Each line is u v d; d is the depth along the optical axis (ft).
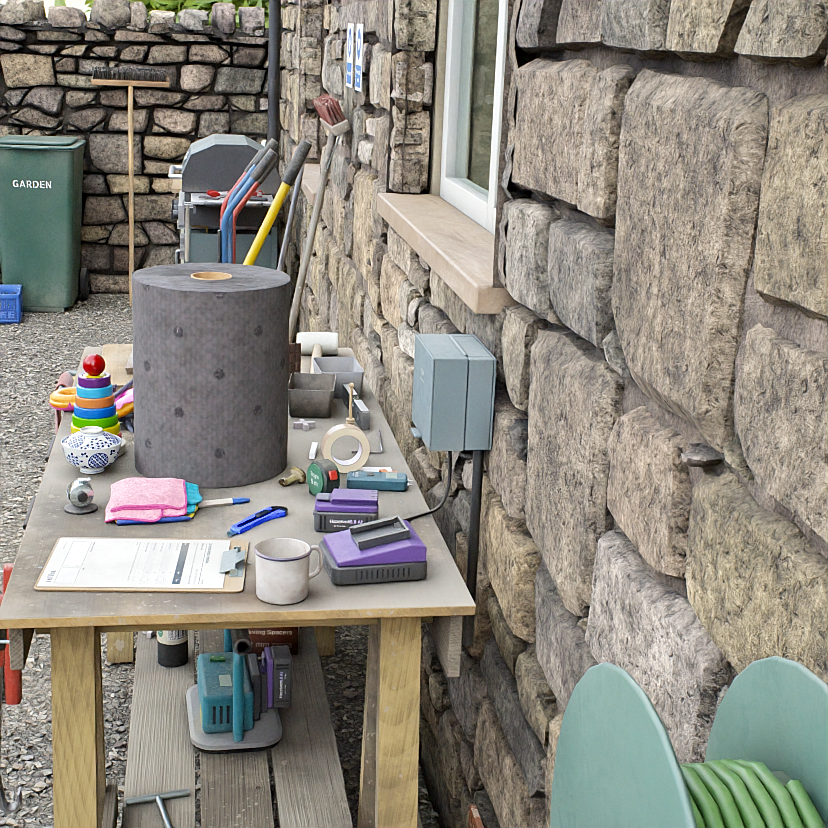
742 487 4.589
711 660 4.742
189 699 9.463
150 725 9.244
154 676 9.934
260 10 27.055
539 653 7.050
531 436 7.178
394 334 12.408
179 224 21.954
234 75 27.061
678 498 5.091
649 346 5.243
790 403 4.097
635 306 5.508
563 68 6.615
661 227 5.144
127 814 8.201
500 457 7.742
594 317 6.057
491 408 7.879
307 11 21.953
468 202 10.844
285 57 25.633
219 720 8.976
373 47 13.377
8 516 15.279
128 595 7.053
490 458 7.956
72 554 7.513
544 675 7.142
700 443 4.975
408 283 11.426
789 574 4.083
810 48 3.960
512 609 7.436
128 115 26.645
